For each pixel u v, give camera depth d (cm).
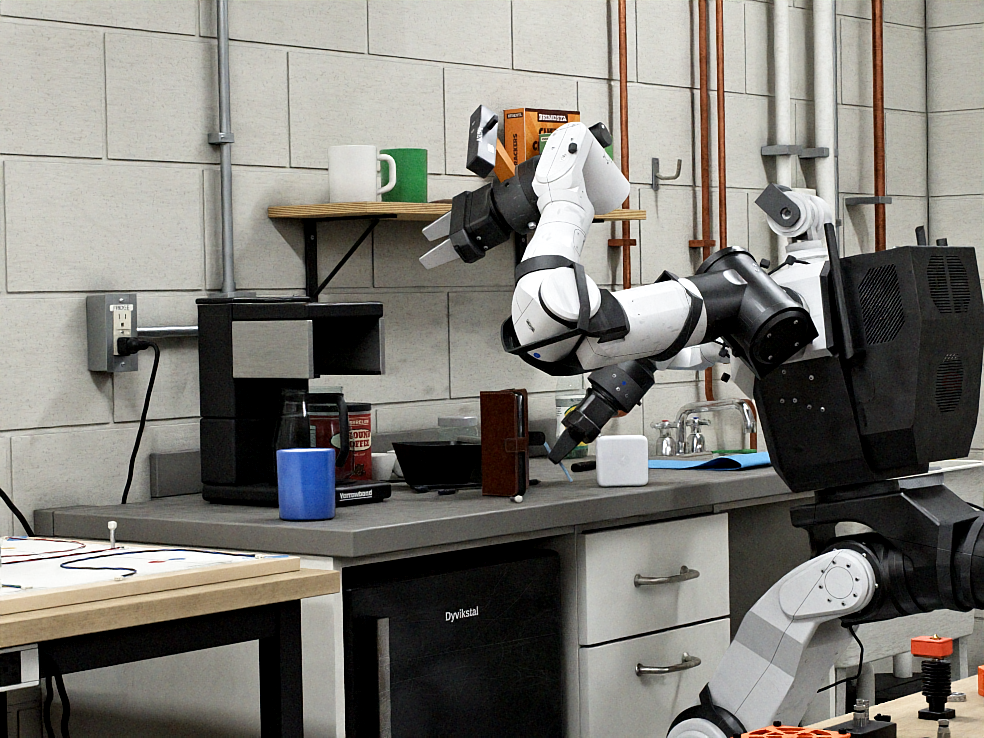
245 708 319.2
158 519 328.1
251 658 318.1
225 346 345.2
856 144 535.4
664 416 474.7
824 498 317.9
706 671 375.0
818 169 513.2
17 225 342.7
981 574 304.2
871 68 540.5
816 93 512.9
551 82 444.4
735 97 495.3
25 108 343.9
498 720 337.3
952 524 305.4
